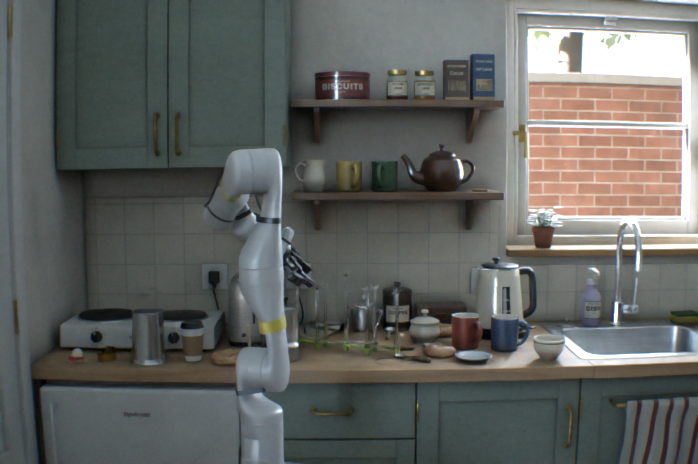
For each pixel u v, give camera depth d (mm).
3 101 2069
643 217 2989
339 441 2300
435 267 2836
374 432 2298
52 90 2455
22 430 2183
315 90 2658
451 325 2491
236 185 1719
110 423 2244
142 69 2473
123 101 2481
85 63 2469
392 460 2315
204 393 2239
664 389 2294
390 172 2656
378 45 2771
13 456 2100
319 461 2313
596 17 2905
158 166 2494
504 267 2582
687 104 2949
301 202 2811
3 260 2083
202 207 2810
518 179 2960
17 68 2119
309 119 2793
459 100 2583
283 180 2812
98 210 2808
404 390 2287
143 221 2813
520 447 2314
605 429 2312
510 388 2289
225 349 2355
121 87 2477
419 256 2832
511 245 2929
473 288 2835
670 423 2235
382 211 2816
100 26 2458
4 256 2090
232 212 1952
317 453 2303
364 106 2583
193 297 2839
